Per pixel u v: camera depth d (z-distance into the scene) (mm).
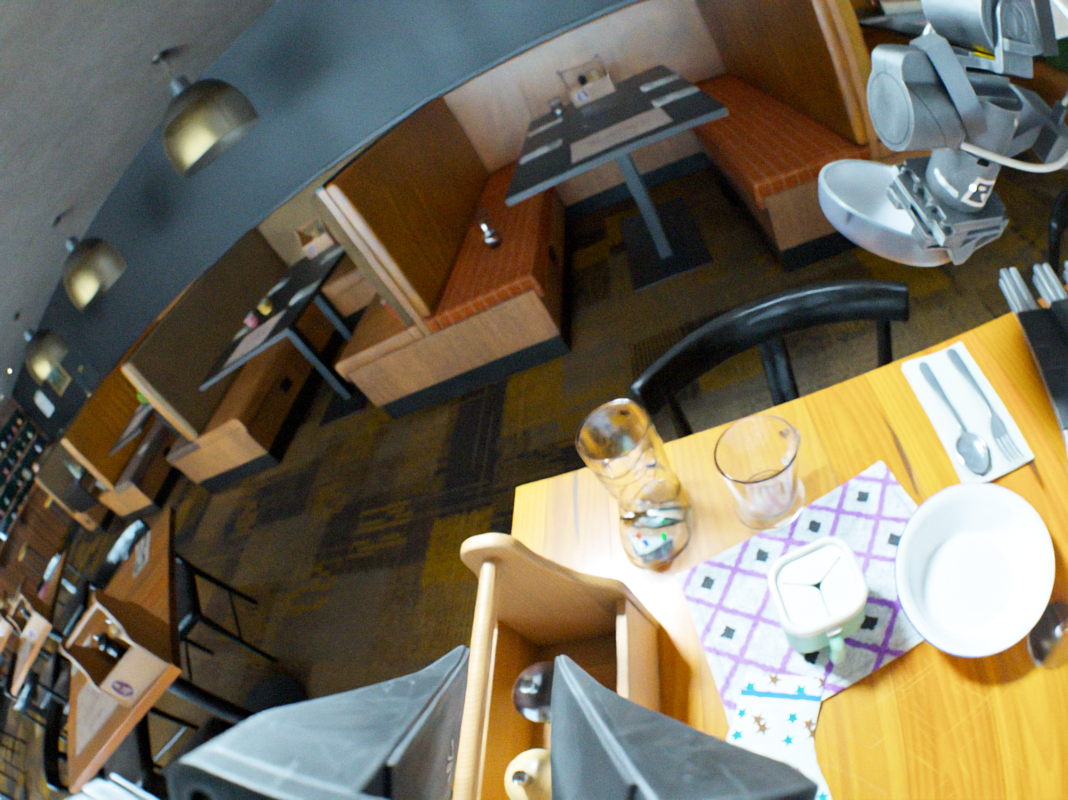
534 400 2158
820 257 1862
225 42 2738
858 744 300
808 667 380
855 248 1813
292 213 3797
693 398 1726
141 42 1690
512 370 2355
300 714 52
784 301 761
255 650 1646
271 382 3061
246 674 1734
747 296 1954
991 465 393
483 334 2215
